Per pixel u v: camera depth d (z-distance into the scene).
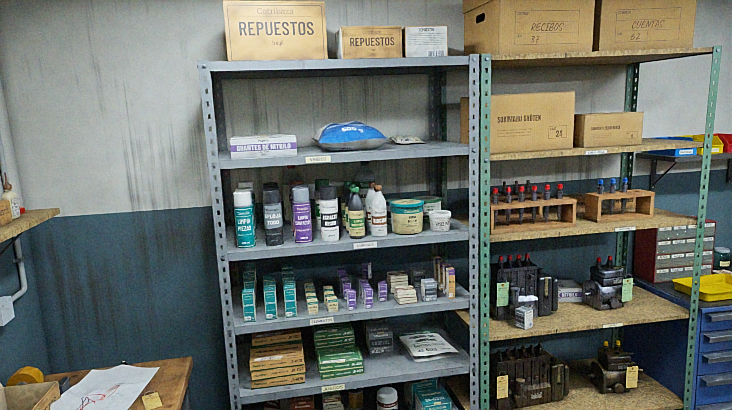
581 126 2.042
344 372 1.976
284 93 2.160
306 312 1.926
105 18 1.990
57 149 2.040
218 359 2.313
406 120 2.277
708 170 2.066
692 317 2.176
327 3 2.129
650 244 2.485
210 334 2.286
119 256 2.155
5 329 1.857
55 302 2.141
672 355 2.361
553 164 2.447
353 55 1.848
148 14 2.014
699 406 2.291
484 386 2.055
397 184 2.322
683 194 2.607
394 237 1.893
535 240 2.502
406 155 1.830
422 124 2.294
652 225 2.069
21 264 1.963
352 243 1.851
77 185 2.077
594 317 2.172
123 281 2.176
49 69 1.986
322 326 2.218
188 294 2.236
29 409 1.705
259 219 2.235
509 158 1.905
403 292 1.958
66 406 1.751
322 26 1.797
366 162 2.155
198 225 2.191
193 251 2.207
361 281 2.029
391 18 2.187
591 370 2.431
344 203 2.029
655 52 1.937
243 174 2.188
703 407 2.290
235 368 1.850
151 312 2.221
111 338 2.209
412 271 2.140
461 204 2.397
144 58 2.039
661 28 1.998
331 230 1.853
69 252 2.116
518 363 2.230
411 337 2.240
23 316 1.990
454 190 2.378
